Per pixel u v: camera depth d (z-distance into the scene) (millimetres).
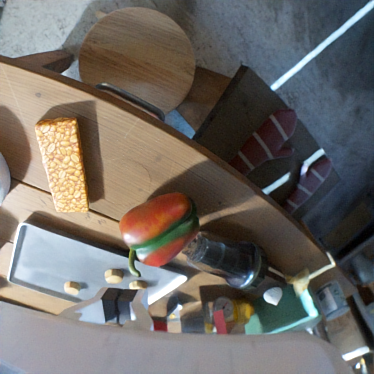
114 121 201
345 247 937
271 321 299
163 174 227
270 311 312
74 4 607
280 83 562
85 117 205
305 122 608
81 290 435
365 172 565
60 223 315
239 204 226
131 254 248
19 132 230
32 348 81
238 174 217
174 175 225
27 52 767
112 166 236
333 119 525
